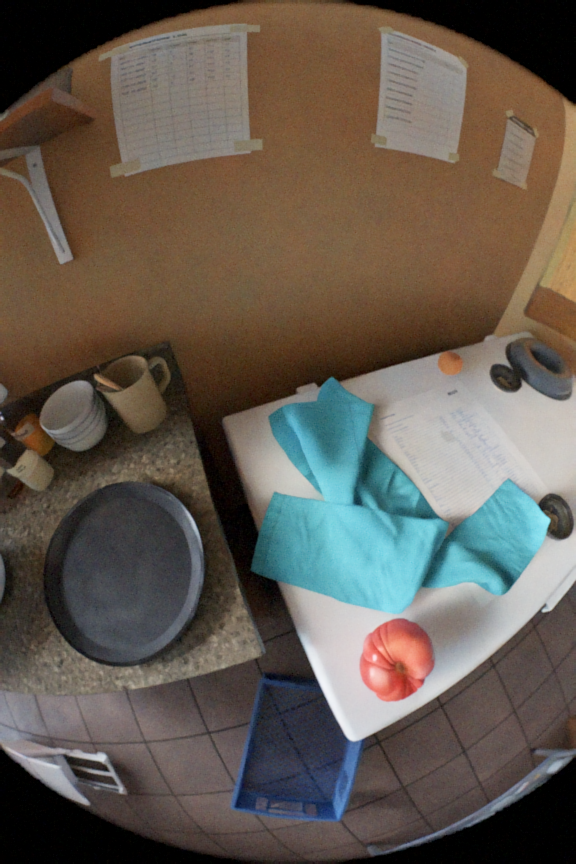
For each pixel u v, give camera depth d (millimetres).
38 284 329
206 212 374
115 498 421
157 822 360
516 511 447
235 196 370
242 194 372
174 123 245
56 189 240
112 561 363
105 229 326
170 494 414
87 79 118
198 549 370
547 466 504
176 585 351
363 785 605
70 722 662
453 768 589
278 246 467
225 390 697
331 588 390
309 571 405
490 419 578
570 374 618
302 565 410
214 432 803
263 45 170
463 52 150
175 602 337
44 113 78
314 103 276
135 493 424
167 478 453
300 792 597
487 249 629
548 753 378
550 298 731
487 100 266
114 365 459
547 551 398
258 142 310
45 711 653
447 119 318
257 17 108
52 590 318
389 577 381
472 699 793
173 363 552
